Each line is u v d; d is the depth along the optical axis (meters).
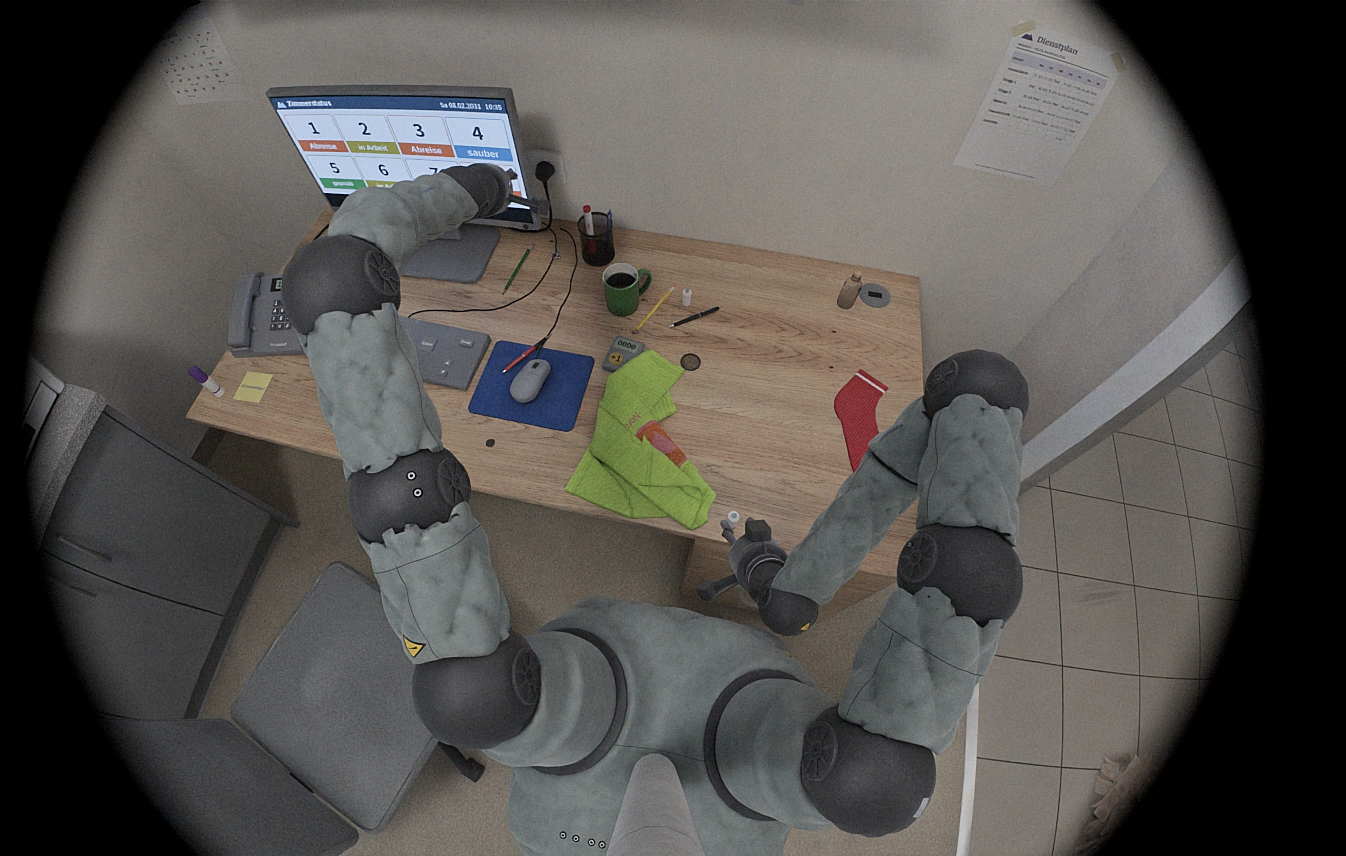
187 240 1.622
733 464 1.052
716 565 1.220
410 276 1.293
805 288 1.258
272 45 1.063
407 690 1.119
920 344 1.179
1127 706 1.440
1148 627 1.548
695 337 1.196
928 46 0.829
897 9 0.792
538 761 0.507
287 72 1.125
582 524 1.764
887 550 0.967
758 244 1.314
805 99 0.972
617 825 0.284
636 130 1.114
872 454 0.611
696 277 1.278
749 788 0.506
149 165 1.406
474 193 0.715
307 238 1.377
